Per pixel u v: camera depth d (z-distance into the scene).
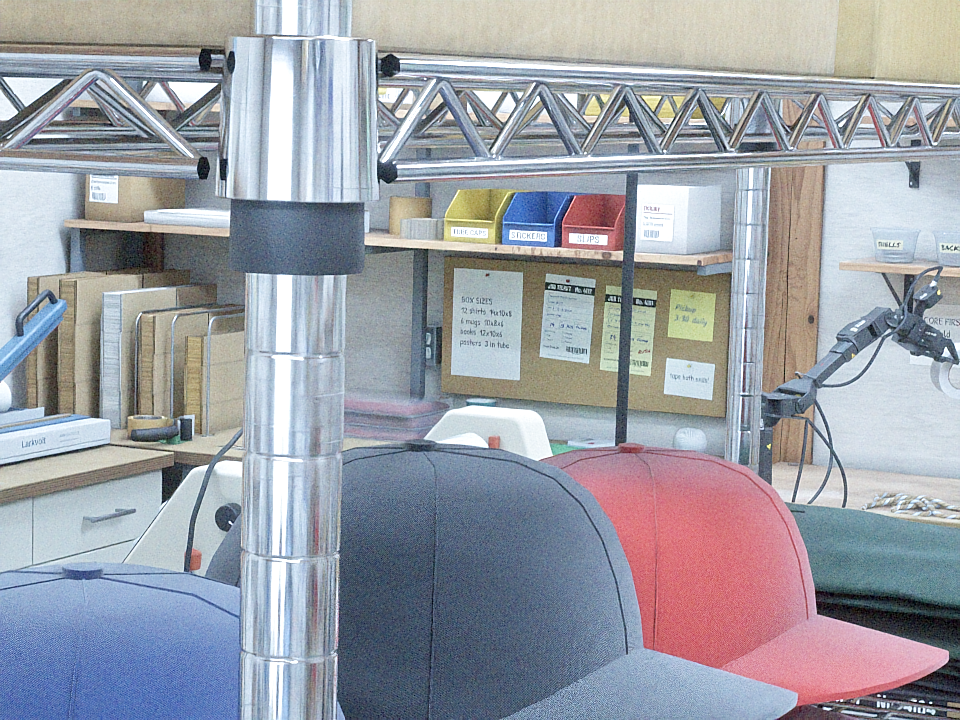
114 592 0.815
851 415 6.023
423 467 1.011
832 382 6.038
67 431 5.868
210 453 5.962
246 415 0.613
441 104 1.026
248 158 0.595
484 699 0.968
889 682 1.171
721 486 1.219
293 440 0.606
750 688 0.994
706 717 0.962
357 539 0.983
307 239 0.597
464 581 0.972
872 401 5.996
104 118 6.744
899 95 0.999
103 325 6.332
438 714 0.965
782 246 6.050
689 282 6.134
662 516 1.199
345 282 0.612
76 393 6.343
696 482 1.216
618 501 1.206
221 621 0.802
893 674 1.177
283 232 0.597
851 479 5.837
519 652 0.972
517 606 0.974
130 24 0.657
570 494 1.016
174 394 6.361
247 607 0.616
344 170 0.596
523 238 5.984
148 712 0.768
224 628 0.799
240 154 0.596
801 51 0.959
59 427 5.865
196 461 5.976
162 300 6.461
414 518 0.983
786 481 5.778
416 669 0.966
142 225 6.458
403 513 0.985
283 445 0.607
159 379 6.294
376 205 6.571
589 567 0.998
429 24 0.672
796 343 6.054
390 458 1.028
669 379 6.179
